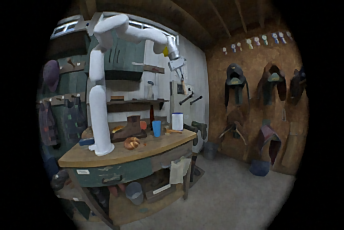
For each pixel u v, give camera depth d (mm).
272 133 332
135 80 758
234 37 883
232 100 1205
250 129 883
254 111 818
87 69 301
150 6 630
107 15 388
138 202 435
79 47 260
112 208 291
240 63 940
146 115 859
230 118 866
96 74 218
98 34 146
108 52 391
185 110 1086
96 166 183
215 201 510
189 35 1259
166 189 582
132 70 539
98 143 233
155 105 922
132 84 741
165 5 648
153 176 779
